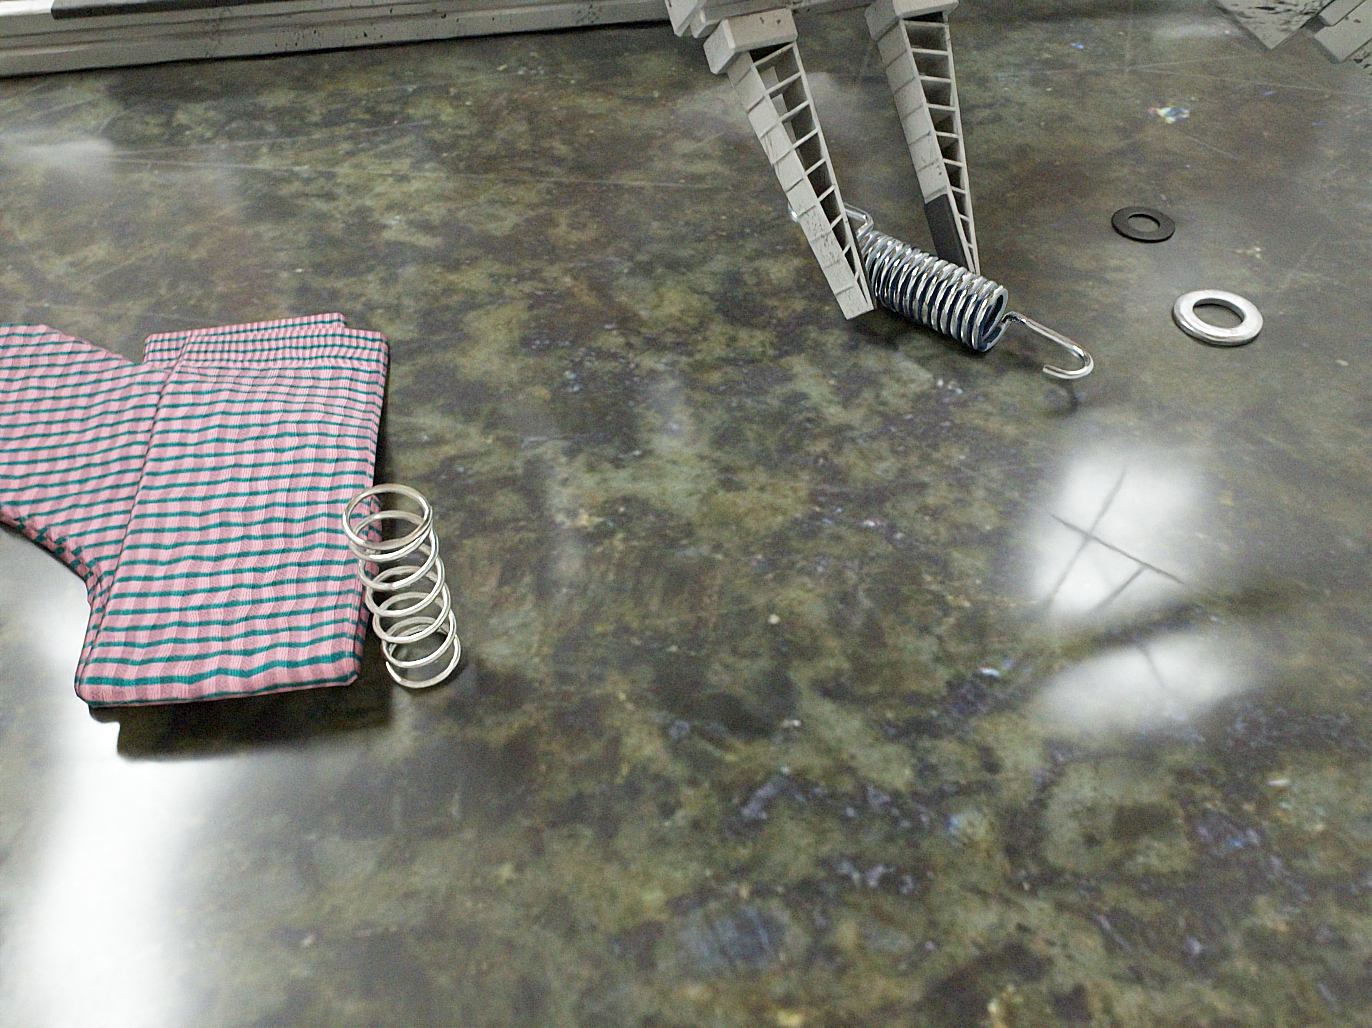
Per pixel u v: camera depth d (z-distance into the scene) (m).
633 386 0.410
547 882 0.287
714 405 0.403
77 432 0.384
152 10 0.540
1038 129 0.525
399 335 0.430
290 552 0.339
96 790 0.305
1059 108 0.537
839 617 0.341
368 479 0.362
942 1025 0.263
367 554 0.289
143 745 0.314
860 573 0.352
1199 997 0.267
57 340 0.417
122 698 0.306
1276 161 0.505
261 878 0.288
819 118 0.533
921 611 0.342
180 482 0.358
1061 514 0.368
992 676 0.327
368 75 0.564
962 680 0.326
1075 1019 0.264
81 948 0.277
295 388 0.394
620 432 0.394
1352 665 0.328
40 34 0.554
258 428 0.374
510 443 0.391
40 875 0.289
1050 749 0.311
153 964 0.274
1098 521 0.365
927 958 0.273
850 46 0.580
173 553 0.339
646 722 0.317
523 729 0.316
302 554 0.338
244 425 0.375
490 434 0.394
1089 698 0.321
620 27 0.596
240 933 0.279
